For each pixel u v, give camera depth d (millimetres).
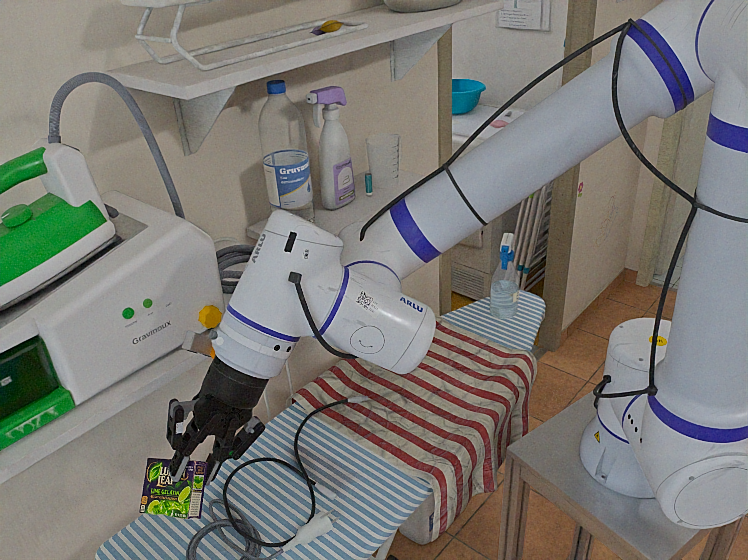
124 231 897
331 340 803
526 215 2860
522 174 841
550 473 1215
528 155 831
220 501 1172
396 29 1139
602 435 1171
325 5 1283
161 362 931
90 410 849
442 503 1216
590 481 1192
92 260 856
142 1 864
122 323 853
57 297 811
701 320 809
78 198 831
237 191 1260
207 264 932
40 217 814
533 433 1308
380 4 1400
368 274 841
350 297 784
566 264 2685
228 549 1093
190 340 846
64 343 797
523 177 843
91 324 818
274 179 1196
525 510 1359
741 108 671
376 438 1298
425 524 2029
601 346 2919
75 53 944
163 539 1118
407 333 804
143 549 1102
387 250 898
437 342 1562
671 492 902
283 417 1370
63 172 805
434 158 1736
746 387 833
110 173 1047
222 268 1147
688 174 3207
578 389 2682
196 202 1194
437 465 1209
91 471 1196
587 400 1381
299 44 1042
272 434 1328
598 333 3005
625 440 1125
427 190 887
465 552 2051
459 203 864
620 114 769
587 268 2928
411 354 811
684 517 928
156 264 866
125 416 1219
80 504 1199
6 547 1104
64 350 800
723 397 842
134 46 1010
